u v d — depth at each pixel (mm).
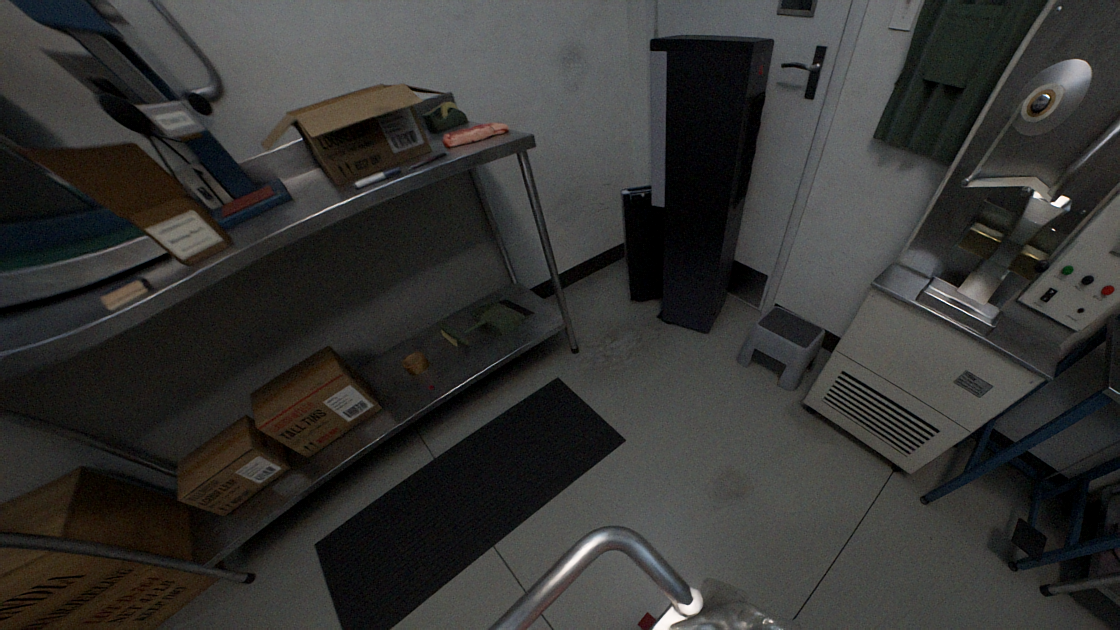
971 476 985
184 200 524
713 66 836
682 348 1660
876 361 1037
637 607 1044
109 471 920
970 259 795
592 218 1799
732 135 967
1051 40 469
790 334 1377
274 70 706
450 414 1479
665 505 1223
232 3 611
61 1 453
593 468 1312
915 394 1003
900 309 883
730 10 967
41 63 543
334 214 689
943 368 891
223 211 701
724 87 869
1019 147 587
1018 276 736
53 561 704
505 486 1274
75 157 421
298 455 1148
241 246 610
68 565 729
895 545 1119
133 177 464
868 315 963
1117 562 858
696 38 824
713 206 1178
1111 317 733
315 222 672
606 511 1217
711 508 1212
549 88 1224
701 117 959
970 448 1318
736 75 834
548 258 1218
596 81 1321
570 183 1576
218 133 707
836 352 1127
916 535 1134
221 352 1007
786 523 1174
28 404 731
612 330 1749
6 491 785
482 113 1134
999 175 643
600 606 1048
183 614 1025
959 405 917
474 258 1494
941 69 703
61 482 806
